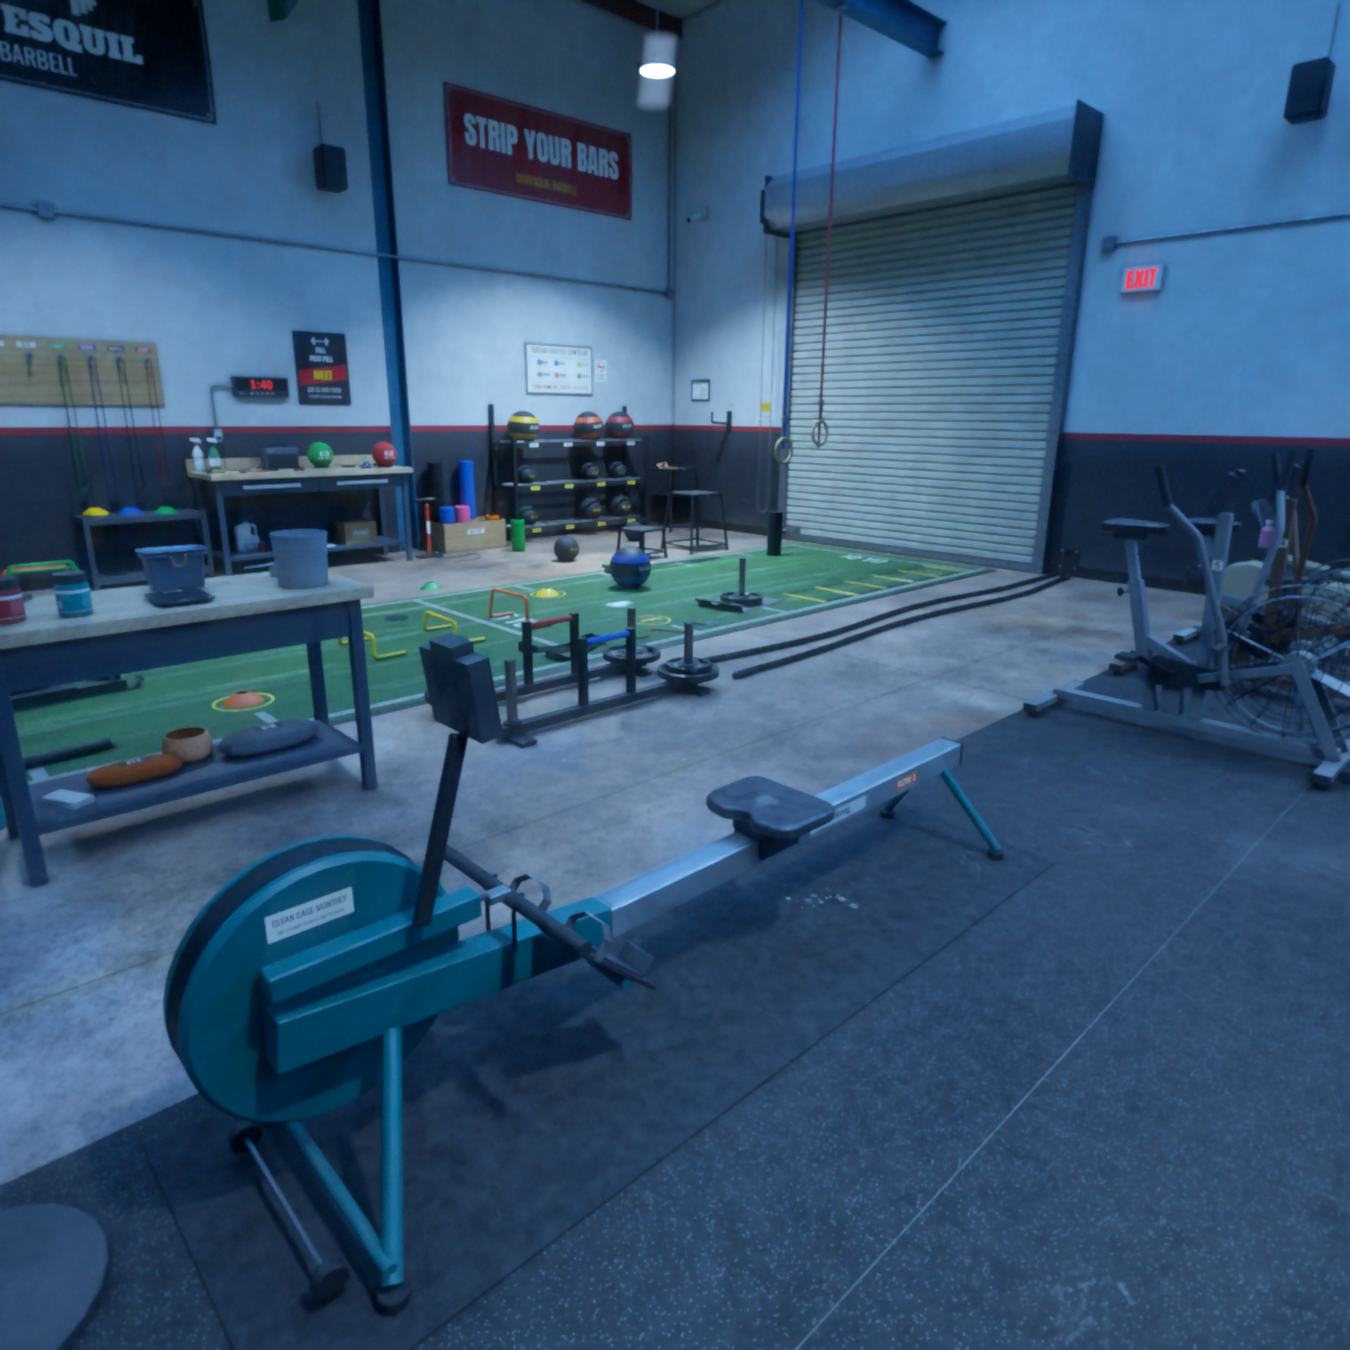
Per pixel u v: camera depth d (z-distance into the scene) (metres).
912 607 6.619
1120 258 7.276
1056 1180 1.689
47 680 2.621
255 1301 1.443
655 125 10.294
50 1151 1.738
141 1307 1.437
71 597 2.675
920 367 8.701
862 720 4.225
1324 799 3.387
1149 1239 1.569
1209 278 6.848
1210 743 3.960
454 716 1.575
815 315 9.482
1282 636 4.515
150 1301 1.447
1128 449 7.499
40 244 6.687
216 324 7.607
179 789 2.944
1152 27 6.819
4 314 6.627
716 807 2.312
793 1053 2.012
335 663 5.082
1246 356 6.766
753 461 10.559
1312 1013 2.168
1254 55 6.395
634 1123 1.810
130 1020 2.112
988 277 8.052
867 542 9.533
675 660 4.711
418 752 3.788
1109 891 2.719
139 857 2.882
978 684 4.805
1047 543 8.123
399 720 4.178
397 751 3.797
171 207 7.210
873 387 9.137
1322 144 6.210
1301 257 6.411
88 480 7.204
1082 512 7.872
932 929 2.502
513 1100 1.869
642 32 9.917
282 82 7.574
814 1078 1.944
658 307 10.877
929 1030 2.098
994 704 4.474
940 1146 1.765
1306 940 2.471
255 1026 1.496
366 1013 1.572
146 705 4.336
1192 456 7.157
